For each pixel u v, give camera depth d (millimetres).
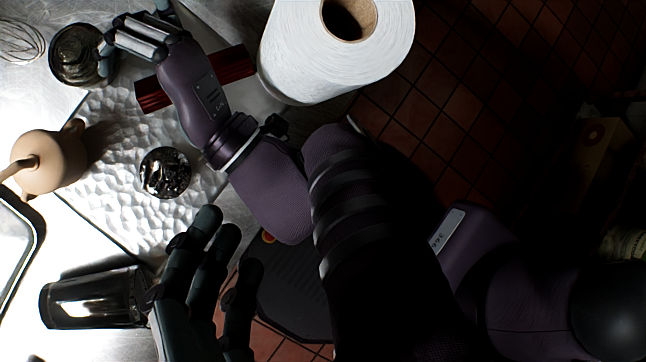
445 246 522
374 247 228
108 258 500
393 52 330
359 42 323
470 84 1594
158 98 482
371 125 1511
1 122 448
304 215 390
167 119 503
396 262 215
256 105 528
